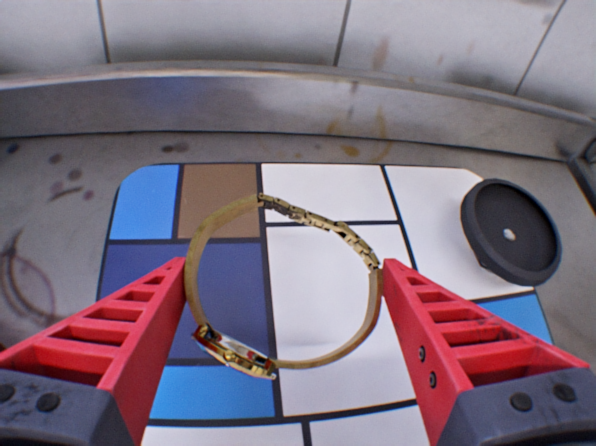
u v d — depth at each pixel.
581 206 0.256
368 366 0.163
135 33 0.205
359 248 0.123
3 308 0.156
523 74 0.242
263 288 0.181
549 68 0.235
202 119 0.235
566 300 0.199
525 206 0.188
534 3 0.194
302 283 0.185
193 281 0.115
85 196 0.205
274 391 0.152
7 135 0.221
